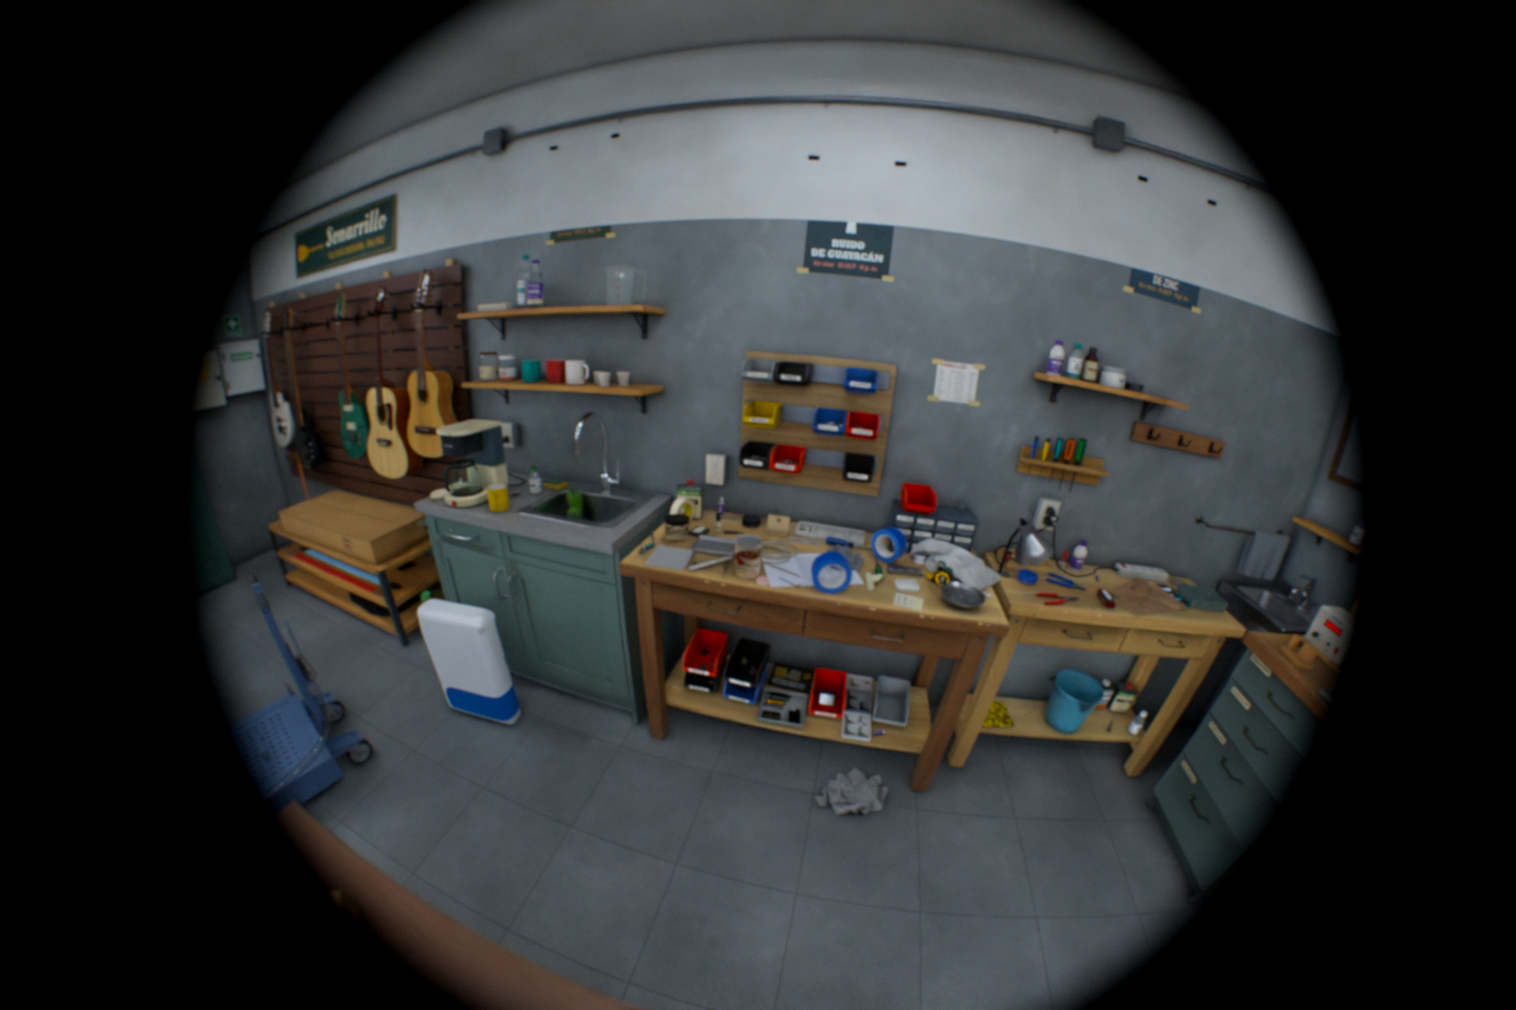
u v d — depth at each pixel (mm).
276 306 1980
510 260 1635
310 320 1945
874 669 1959
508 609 1682
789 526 1740
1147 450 1395
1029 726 1614
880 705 1732
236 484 2204
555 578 1558
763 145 1318
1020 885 1127
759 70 1216
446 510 1524
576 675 1726
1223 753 1033
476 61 1112
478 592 1706
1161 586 1409
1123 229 1163
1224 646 1559
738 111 1285
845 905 1107
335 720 1395
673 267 1533
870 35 1080
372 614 1995
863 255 1396
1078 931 944
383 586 1804
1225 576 1462
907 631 1285
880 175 1287
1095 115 1043
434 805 1213
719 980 877
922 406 1534
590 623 1607
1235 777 951
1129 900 1001
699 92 1278
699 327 1595
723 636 1844
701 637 1867
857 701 1756
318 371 2107
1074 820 1337
